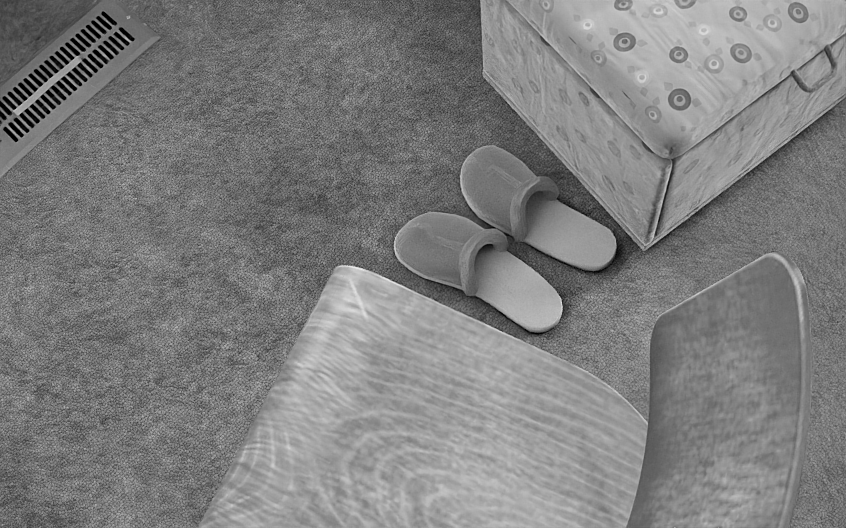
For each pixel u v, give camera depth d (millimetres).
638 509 924
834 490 1566
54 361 1713
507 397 1145
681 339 920
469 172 1740
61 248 1785
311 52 1893
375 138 1823
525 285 1692
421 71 1866
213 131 1848
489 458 1125
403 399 1141
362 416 1134
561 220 1729
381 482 1114
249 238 1771
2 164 1845
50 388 1697
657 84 1378
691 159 1459
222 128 1849
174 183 1816
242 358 1697
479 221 1757
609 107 1460
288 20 1921
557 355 1668
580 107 1526
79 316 1739
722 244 1718
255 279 1744
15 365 1714
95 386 1694
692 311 906
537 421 1137
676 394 920
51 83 1895
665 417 929
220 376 1688
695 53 1385
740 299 846
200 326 1720
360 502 1106
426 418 1136
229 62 1896
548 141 1705
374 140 1822
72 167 1840
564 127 1616
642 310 1686
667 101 1372
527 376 1152
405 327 1165
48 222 1804
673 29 1398
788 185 1748
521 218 1687
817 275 1689
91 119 1872
